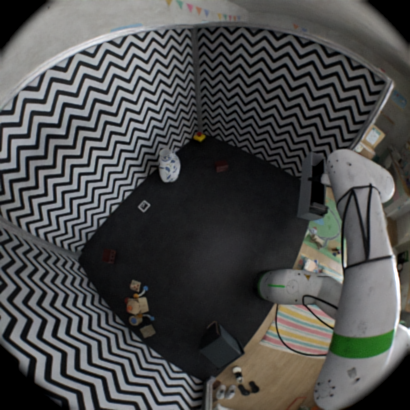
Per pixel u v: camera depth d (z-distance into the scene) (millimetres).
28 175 281
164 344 446
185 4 811
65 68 212
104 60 315
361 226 141
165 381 254
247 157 1011
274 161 949
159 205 826
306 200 560
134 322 458
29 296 157
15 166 213
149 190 883
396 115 1090
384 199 189
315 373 569
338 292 280
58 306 251
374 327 50
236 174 930
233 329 489
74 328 233
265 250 678
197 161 998
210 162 989
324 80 382
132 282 580
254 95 677
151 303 554
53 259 425
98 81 360
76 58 219
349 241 172
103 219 766
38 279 250
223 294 580
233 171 944
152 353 398
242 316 520
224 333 422
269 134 818
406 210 1098
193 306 553
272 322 1094
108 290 569
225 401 540
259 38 394
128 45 338
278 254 663
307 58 353
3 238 164
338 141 543
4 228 188
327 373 56
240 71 601
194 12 1007
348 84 311
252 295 570
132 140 691
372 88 230
